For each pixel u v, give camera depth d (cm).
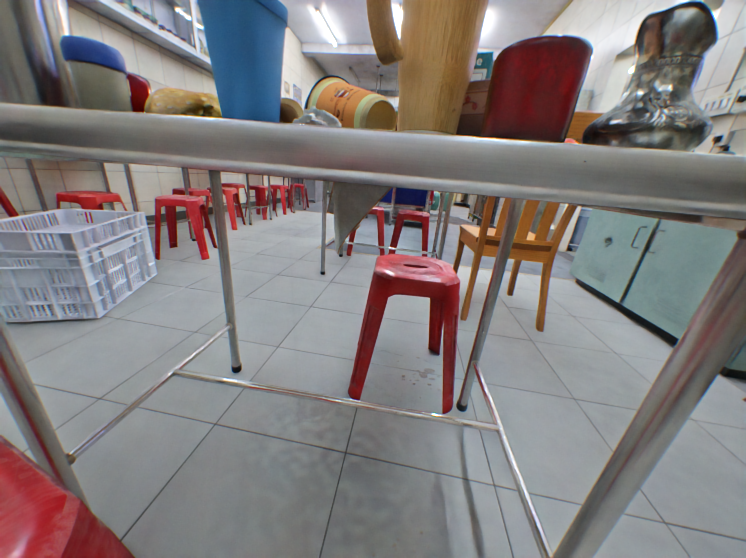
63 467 46.8
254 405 87.4
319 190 665.4
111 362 100.0
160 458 69.6
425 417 63.4
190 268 192.9
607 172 17.2
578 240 352.7
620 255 184.7
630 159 16.8
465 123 28.2
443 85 21.9
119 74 27.8
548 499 68.1
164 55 295.8
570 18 387.1
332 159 19.1
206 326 126.9
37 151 22.0
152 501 60.9
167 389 90.5
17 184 198.9
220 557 53.1
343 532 58.4
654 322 154.1
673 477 76.3
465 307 151.9
